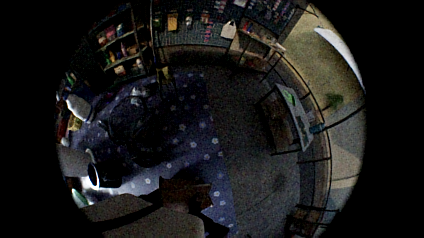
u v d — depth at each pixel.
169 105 0.248
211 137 0.240
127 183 0.136
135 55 0.655
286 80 2.445
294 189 0.933
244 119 1.217
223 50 1.276
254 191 0.861
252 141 1.117
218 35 0.941
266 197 0.842
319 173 1.260
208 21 0.682
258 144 1.120
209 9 0.492
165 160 0.193
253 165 0.995
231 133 1.096
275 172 1.010
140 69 0.975
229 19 0.662
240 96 1.370
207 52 1.277
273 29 0.694
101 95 0.191
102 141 0.147
